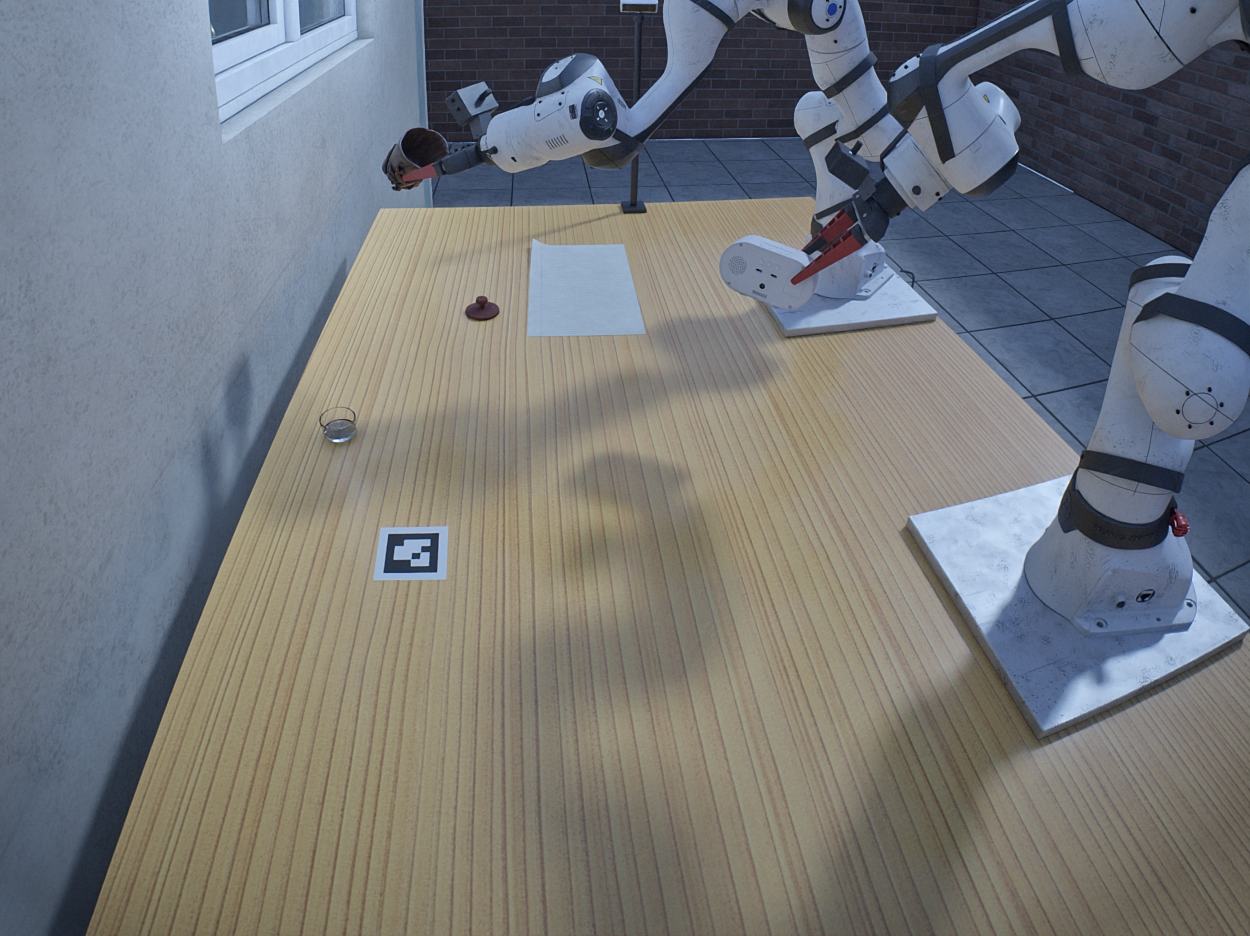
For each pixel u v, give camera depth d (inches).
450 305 52.52
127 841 13.92
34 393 20.96
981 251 127.68
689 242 64.41
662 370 44.68
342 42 78.37
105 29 27.29
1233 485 59.00
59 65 23.87
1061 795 15.69
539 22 190.70
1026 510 29.27
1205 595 21.60
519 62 193.20
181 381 33.19
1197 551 51.67
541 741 20.35
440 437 37.64
